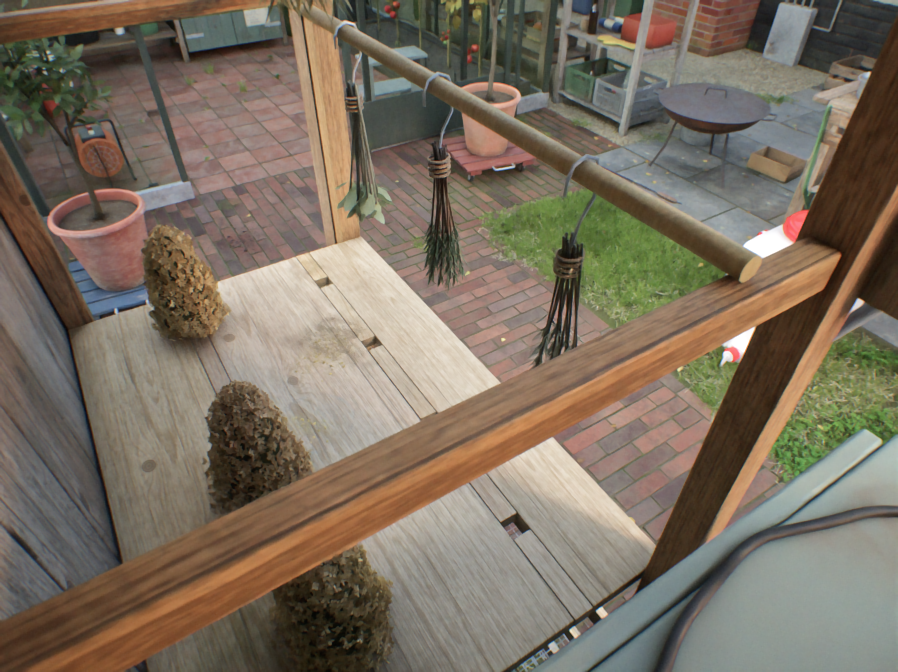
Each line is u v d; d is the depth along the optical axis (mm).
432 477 256
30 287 882
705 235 350
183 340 1003
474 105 502
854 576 339
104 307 2437
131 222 2342
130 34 4891
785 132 4008
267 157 3710
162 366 957
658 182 3480
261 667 626
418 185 3445
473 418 268
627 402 2208
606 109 4012
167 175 3530
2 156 835
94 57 5136
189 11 864
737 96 3308
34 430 599
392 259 2891
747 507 1882
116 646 206
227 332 1019
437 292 2699
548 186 3442
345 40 667
